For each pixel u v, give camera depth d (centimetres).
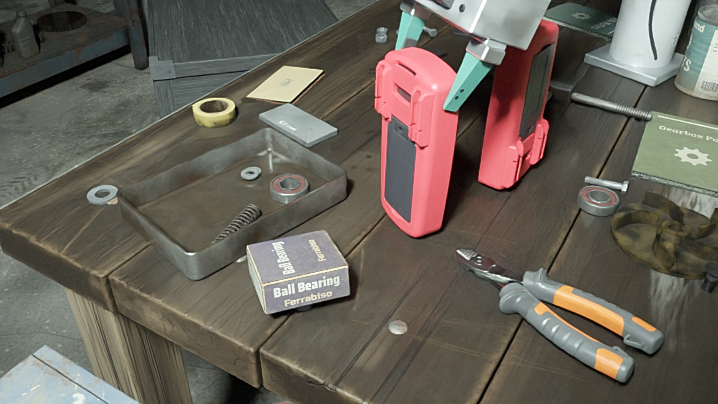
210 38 177.9
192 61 164.3
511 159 66.2
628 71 94.5
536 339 52.7
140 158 74.9
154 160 74.6
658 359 51.1
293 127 79.9
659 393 48.4
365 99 88.4
